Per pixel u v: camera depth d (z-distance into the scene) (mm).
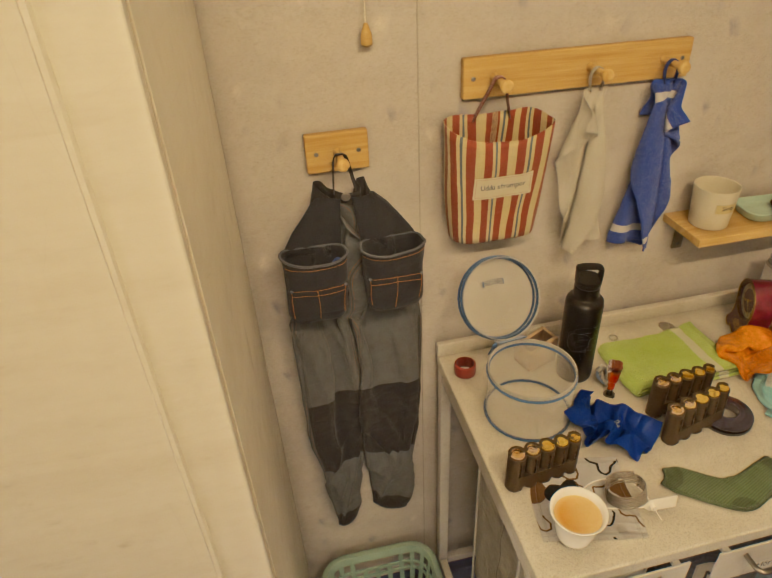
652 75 1101
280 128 1023
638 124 1169
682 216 1282
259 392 964
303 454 1460
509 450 1018
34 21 361
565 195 1221
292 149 1048
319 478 1519
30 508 574
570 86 1078
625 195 1214
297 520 1535
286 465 1436
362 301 1171
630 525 985
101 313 478
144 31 425
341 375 1313
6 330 468
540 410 1094
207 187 679
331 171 1069
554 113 1118
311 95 1005
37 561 615
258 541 673
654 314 1428
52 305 465
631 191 1203
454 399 1260
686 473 1054
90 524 602
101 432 542
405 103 1047
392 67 1009
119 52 381
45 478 557
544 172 1096
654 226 1315
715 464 1077
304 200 1104
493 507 1315
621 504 992
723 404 1115
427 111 1063
